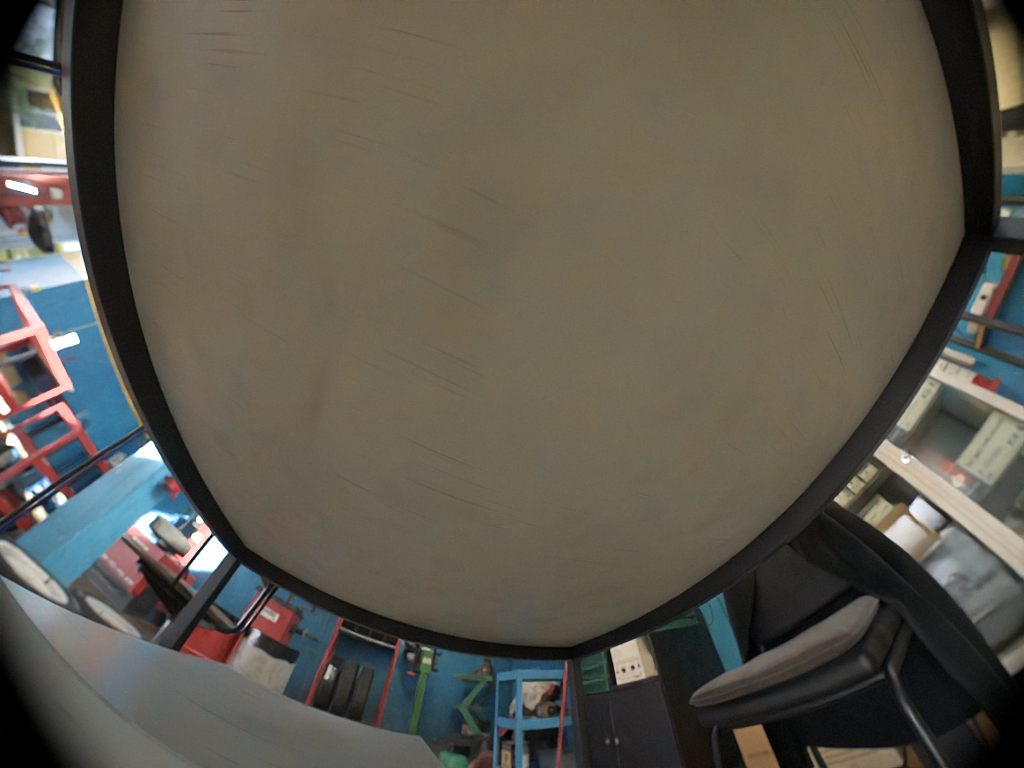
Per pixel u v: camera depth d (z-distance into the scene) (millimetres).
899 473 367
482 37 70
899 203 73
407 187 100
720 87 73
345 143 87
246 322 125
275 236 103
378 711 1466
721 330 131
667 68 73
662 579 303
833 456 205
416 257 115
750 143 83
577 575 268
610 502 198
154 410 145
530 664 2296
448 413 156
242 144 76
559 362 141
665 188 100
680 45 66
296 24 53
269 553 330
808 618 305
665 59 71
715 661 805
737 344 135
